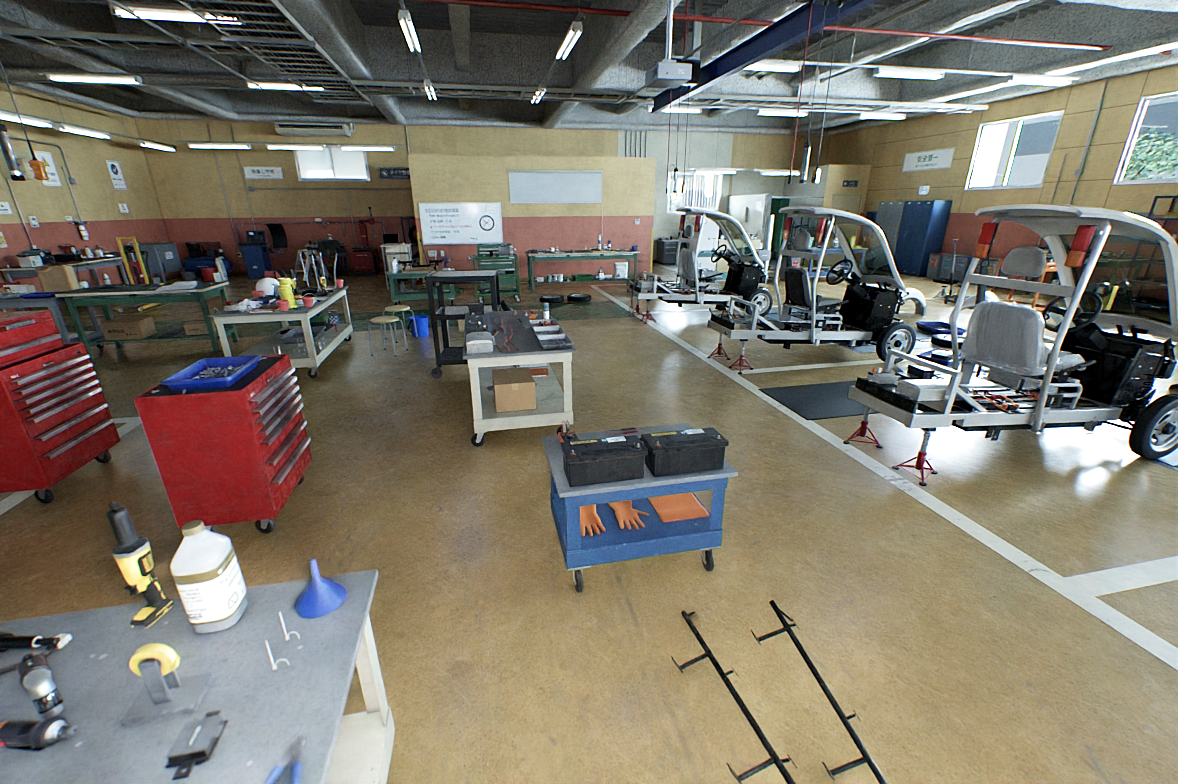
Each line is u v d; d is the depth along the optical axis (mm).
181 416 2444
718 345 5981
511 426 3768
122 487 3290
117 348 6625
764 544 2689
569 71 10127
